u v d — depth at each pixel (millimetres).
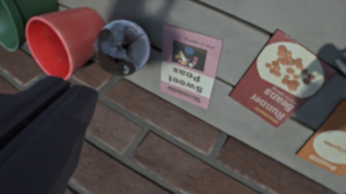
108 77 431
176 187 308
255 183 335
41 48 353
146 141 351
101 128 351
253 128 339
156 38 332
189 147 361
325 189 343
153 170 319
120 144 339
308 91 258
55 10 387
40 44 350
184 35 301
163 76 362
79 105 78
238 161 357
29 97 67
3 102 58
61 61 370
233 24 264
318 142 288
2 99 59
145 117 384
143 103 405
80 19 318
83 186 280
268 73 273
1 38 375
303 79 253
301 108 279
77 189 278
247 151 374
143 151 338
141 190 293
